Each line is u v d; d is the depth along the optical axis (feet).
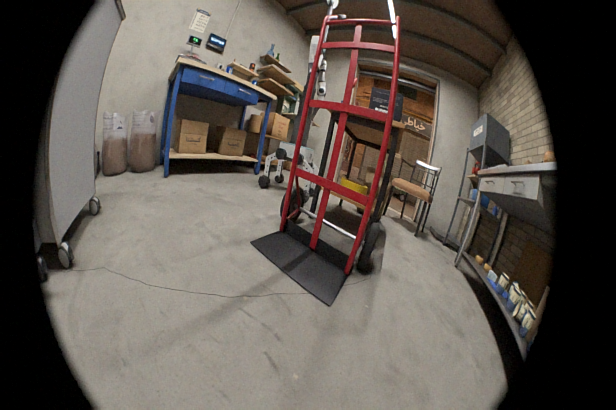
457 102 4.384
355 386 0.736
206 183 3.771
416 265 2.673
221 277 1.436
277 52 6.554
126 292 0.703
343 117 1.835
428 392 0.491
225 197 3.311
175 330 0.762
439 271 2.578
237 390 0.604
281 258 1.994
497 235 1.976
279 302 1.397
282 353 0.945
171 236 1.629
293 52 7.346
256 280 1.568
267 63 6.429
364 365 0.900
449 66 3.810
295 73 8.175
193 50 3.541
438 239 5.339
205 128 4.201
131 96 2.405
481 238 3.031
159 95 3.311
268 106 5.448
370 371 0.843
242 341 0.941
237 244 2.015
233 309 1.169
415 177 15.755
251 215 2.907
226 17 3.723
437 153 5.845
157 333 0.649
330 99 9.245
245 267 1.688
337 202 5.682
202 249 1.682
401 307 1.554
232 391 0.586
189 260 1.445
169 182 3.096
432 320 1.298
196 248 1.653
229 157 4.941
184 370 0.555
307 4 4.774
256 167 6.108
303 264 2.001
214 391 0.537
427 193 4.271
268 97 5.291
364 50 7.212
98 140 1.762
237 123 6.551
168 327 0.746
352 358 0.966
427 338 1.059
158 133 3.817
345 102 1.787
